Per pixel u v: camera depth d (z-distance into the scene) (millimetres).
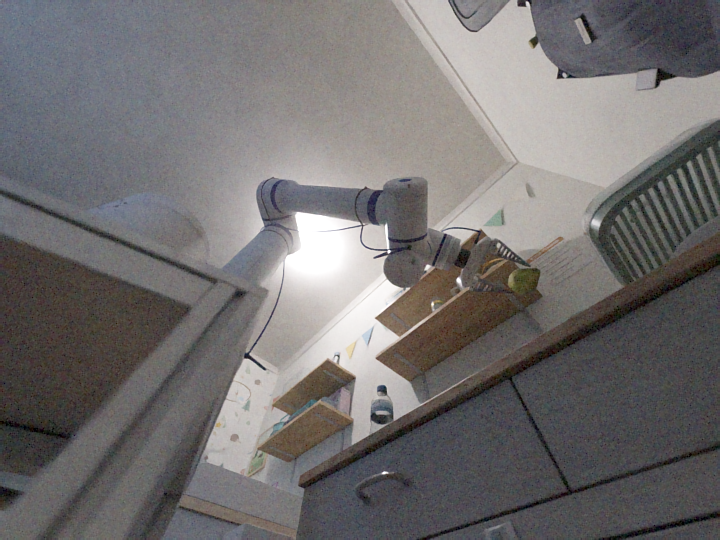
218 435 2045
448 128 1614
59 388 306
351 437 1326
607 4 438
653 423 270
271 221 977
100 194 1849
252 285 241
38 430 354
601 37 483
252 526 728
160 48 1435
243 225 1954
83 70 1489
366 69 1470
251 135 1647
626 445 275
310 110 1574
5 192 190
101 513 103
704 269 312
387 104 1554
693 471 235
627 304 339
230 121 1609
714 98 508
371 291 2198
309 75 1488
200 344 183
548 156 1275
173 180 1794
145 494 113
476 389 432
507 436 364
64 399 317
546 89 911
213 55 1447
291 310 2364
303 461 1516
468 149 1672
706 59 417
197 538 732
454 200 1839
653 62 467
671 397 271
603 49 504
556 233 1110
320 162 1723
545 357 391
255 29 1390
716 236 309
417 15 1324
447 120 1592
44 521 96
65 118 1612
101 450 116
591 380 330
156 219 420
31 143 1687
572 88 804
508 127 1415
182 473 333
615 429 288
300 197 820
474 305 1004
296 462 1564
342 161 1718
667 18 404
